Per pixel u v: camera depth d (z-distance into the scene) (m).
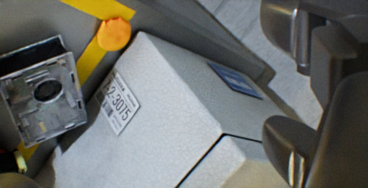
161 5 0.454
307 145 0.166
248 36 0.692
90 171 0.447
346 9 0.128
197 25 0.501
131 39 0.445
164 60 0.407
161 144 0.387
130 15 0.422
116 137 0.429
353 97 0.081
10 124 0.445
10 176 0.131
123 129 0.425
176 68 0.404
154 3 0.437
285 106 0.625
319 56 0.122
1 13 0.358
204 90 0.402
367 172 0.065
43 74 0.380
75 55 0.425
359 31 0.112
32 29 0.382
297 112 0.611
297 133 0.177
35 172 0.516
